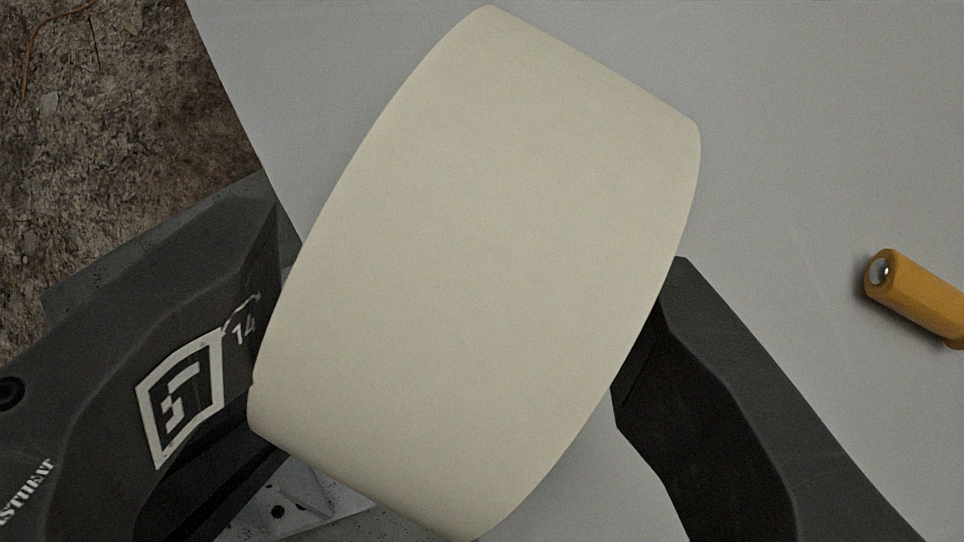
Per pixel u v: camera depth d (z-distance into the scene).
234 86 0.199
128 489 0.068
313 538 0.439
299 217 0.200
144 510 0.214
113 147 0.902
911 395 0.204
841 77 0.202
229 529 0.428
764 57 0.201
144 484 0.072
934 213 0.203
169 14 0.899
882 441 0.204
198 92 0.903
